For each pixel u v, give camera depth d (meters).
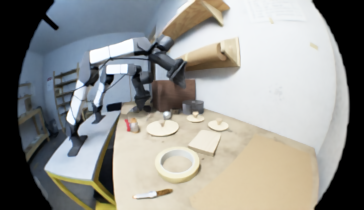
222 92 0.523
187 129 0.384
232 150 0.241
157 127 0.374
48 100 0.815
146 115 0.545
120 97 2.353
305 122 0.151
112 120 0.610
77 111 0.237
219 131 0.355
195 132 0.359
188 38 0.679
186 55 0.542
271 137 0.257
